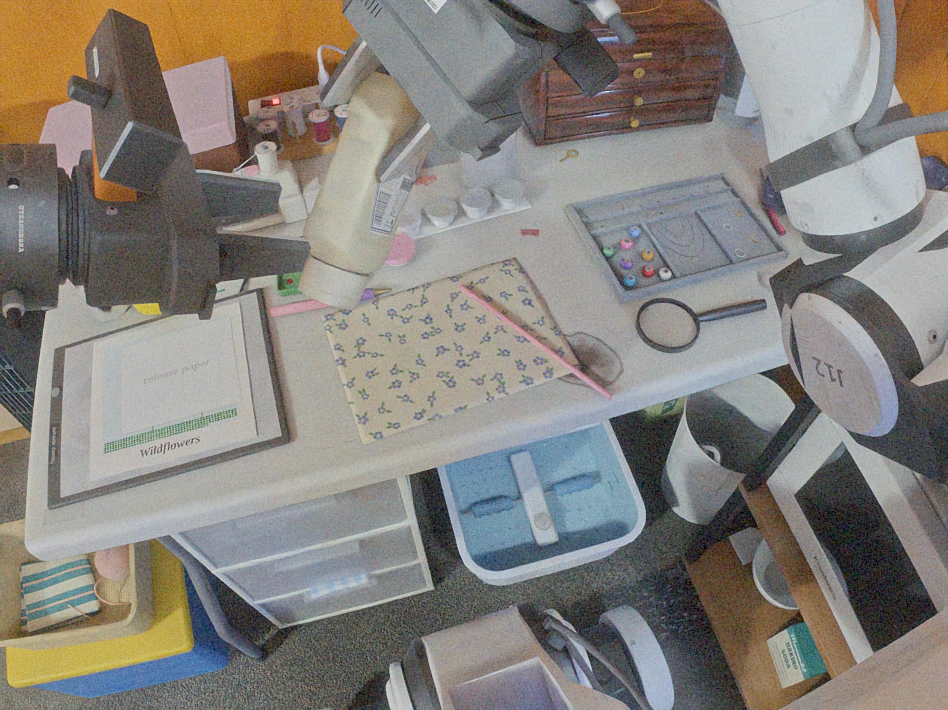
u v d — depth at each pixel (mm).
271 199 403
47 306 302
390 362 644
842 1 225
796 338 296
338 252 395
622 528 1237
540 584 1234
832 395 290
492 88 309
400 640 1176
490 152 337
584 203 756
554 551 1238
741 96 822
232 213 396
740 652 1025
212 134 696
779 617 1055
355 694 1117
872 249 274
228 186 379
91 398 619
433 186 798
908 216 266
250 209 401
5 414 1487
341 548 1078
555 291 693
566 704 473
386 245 430
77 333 680
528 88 801
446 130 323
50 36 729
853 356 256
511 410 610
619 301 681
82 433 597
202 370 636
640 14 749
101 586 989
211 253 318
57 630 940
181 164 347
